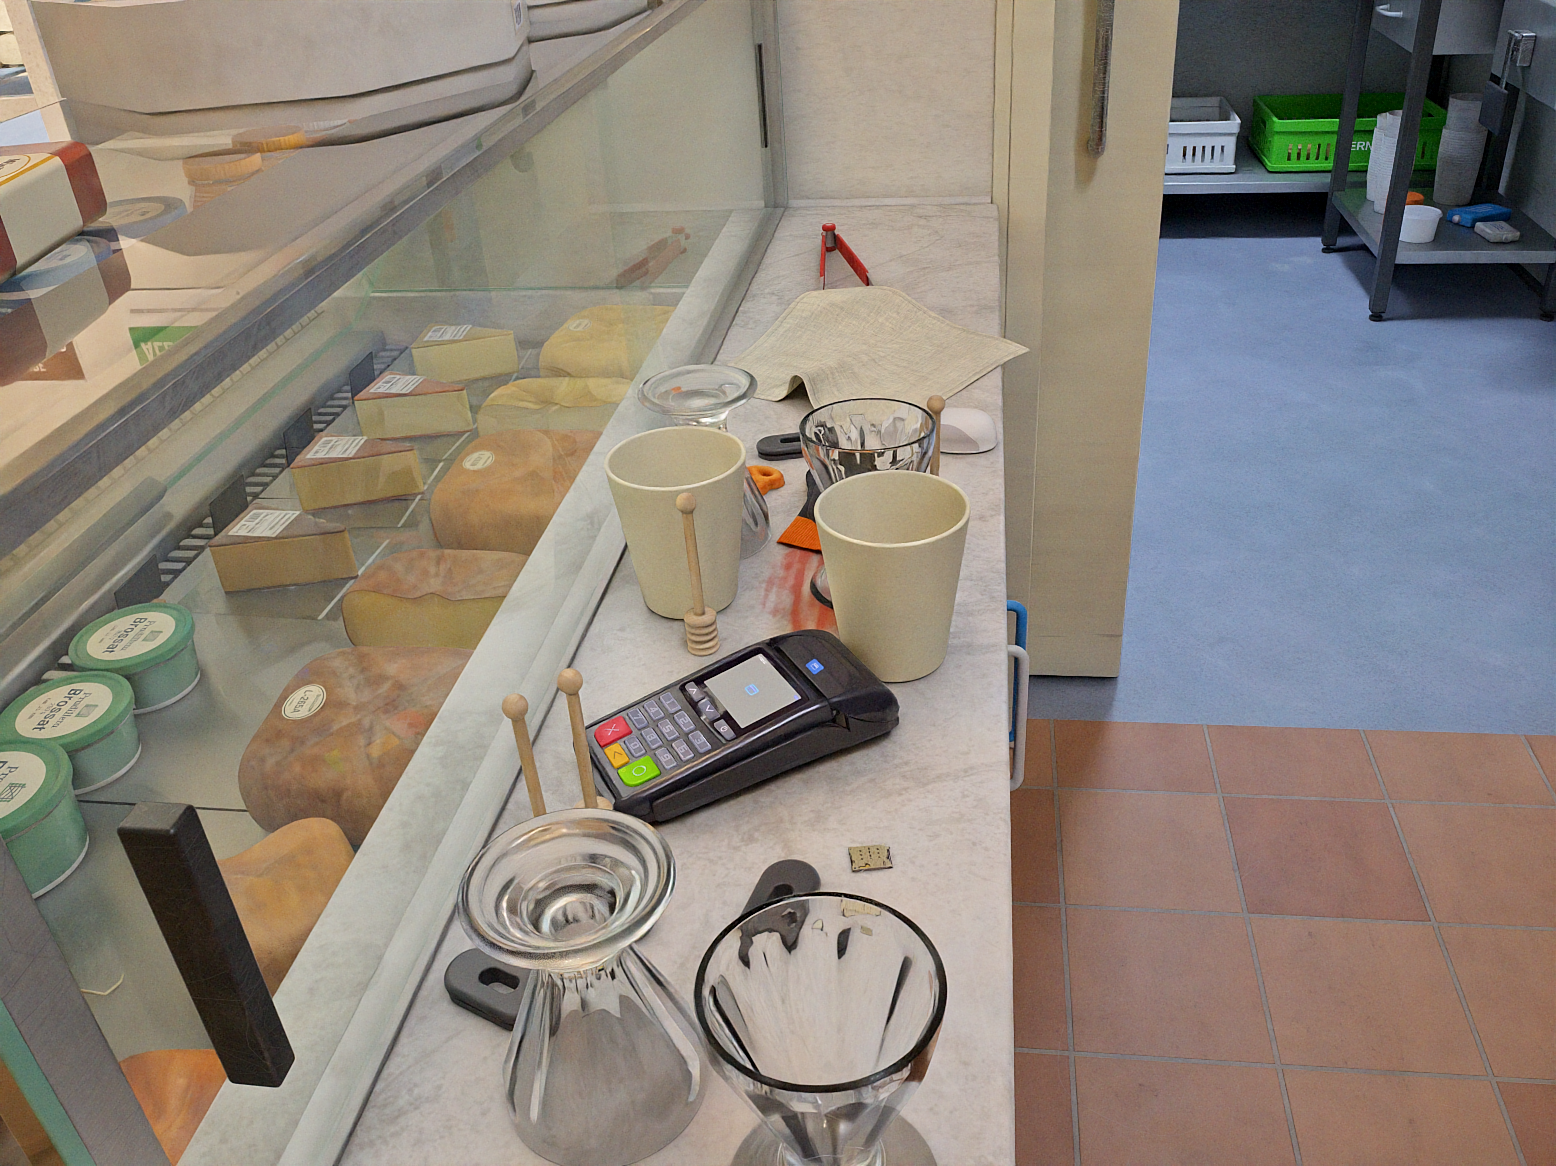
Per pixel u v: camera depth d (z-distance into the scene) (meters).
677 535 0.796
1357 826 1.901
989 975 0.578
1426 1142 1.458
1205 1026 1.616
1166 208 4.606
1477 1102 1.497
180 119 0.656
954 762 0.705
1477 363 3.301
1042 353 1.936
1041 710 2.184
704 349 1.239
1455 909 1.752
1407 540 2.581
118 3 0.637
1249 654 2.284
